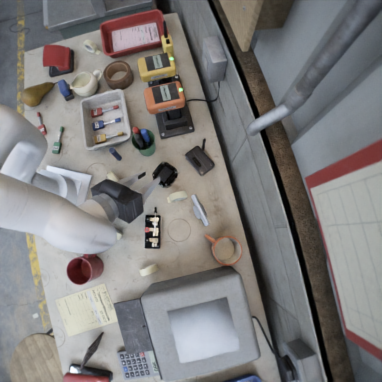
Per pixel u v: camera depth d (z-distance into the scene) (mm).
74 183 749
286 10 333
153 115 813
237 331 528
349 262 234
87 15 1031
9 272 1558
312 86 305
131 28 883
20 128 347
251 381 647
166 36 738
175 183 769
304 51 337
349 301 244
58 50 810
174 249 730
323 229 278
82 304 692
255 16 325
